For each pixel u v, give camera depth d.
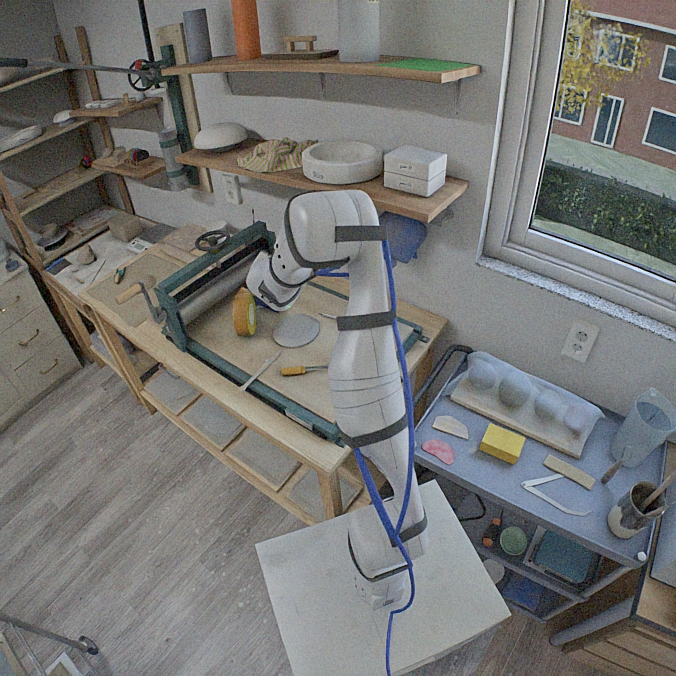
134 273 1.726
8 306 1.867
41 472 1.909
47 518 1.715
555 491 0.991
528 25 0.803
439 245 1.299
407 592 0.734
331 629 0.685
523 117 0.959
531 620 1.390
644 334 1.031
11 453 1.985
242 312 1.243
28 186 2.054
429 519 0.848
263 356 1.265
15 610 1.354
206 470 1.965
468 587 0.732
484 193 1.102
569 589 1.080
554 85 0.883
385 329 0.500
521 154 1.029
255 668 1.303
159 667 1.275
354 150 1.201
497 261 1.246
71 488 1.852
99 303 1.578
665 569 0.793
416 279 1.439
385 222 1.224
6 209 1.953
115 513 1.769
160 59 1.466
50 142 2.059
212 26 1.248
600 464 1.035
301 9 1.043
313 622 0.695
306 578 0.761
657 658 0.892
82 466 1.954
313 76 1.175
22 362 2.075
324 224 0.458
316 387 1.170
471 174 1.091
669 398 1.077
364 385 0.488
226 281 1.420
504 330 1.338
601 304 1.084
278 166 1.206
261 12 1.116
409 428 0.453
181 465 1.984
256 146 1.277
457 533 0.820
